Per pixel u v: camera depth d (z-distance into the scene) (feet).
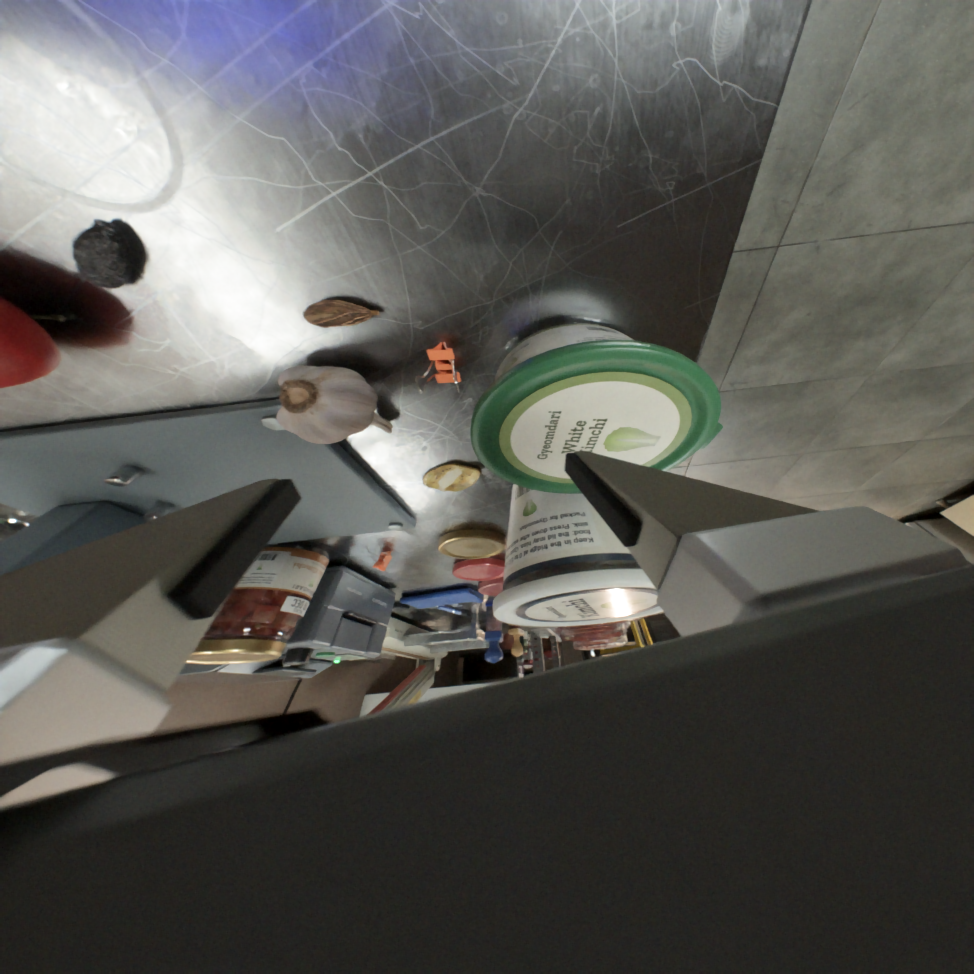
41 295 0.488
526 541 0.642
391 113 0.368
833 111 2.211
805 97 2.143
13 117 0.349
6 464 0.720
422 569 1.542
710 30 0.338
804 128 2.264
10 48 0.315
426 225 0.455
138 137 0.368
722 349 3.704
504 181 0.423
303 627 1.176
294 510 0.965
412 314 0.554
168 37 0.317
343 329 0.566
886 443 5.504
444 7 0.315
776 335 3.608
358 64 0.338
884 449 5.649
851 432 5.175
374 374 0.645
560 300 0.554
